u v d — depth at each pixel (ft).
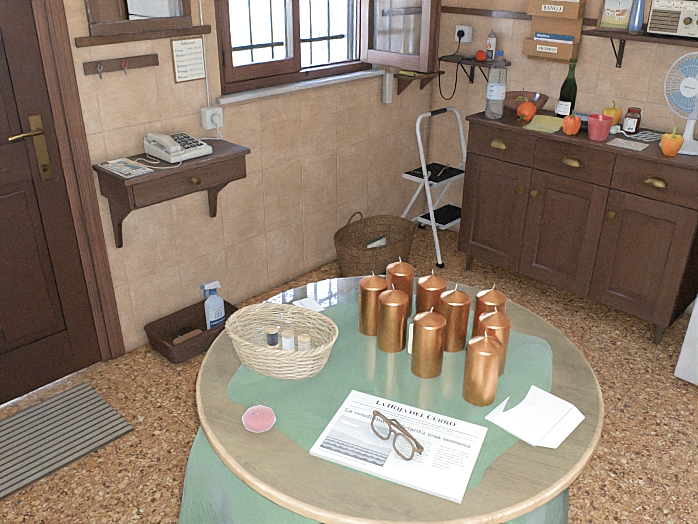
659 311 8.920
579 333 9.531
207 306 9.205
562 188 9.385
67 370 8.391
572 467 3.761
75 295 8.131
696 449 7.280
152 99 8.043
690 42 8.215
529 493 3.579
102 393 8.159
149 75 7.906
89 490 6.676
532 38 10.370
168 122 8.317
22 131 7.015
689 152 8.291
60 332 8.145
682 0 8.303
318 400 4.298
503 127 9.701
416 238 12.640
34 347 7.940
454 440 3.905
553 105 10.564
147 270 8.819
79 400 7.991
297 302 5.447
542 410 4.181
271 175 9.935
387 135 11.688
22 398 8.041
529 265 10.237
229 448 3.894
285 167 10.096
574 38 9.878
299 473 3.712
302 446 3.915
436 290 4.825
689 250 8.395
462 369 4.639
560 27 9.979
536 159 9.534
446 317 4.689
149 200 7.534
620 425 7.665
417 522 3.394
